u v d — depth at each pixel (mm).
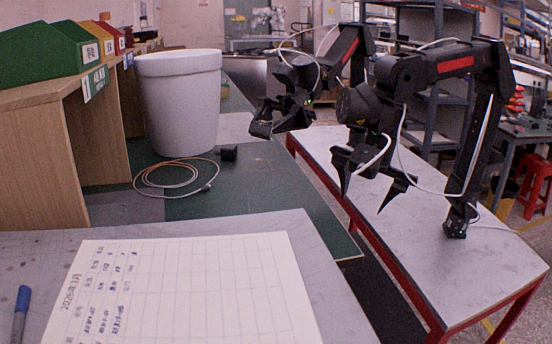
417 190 817
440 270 531
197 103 947
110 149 841
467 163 543
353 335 266
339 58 817
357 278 1152
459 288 478
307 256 377
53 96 390
